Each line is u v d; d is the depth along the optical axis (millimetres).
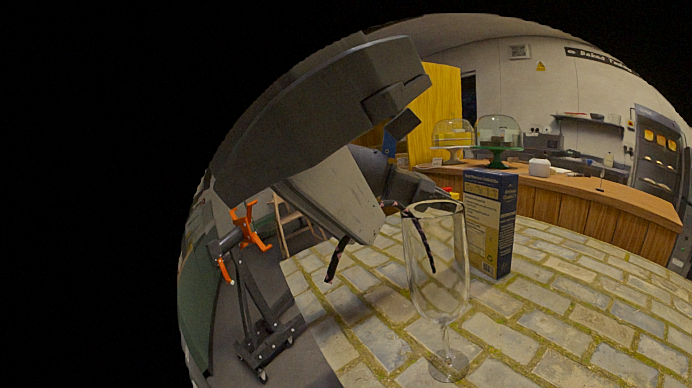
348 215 93
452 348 332
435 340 345
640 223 599
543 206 838
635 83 1061
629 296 409
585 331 344
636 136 1289
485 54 2084
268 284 1917
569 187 716
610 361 292
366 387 278
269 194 2869
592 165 1775
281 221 1768
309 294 449
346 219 93
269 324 1204
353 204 95
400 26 1061
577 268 498
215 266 720
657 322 343
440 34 1616
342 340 345
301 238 2875
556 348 321
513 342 336
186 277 802
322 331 360
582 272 484
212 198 1849
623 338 324
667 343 300
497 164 1016
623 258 540
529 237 636
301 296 444
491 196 376
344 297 437
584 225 757
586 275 474
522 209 912
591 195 673
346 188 88
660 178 1700
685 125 833
